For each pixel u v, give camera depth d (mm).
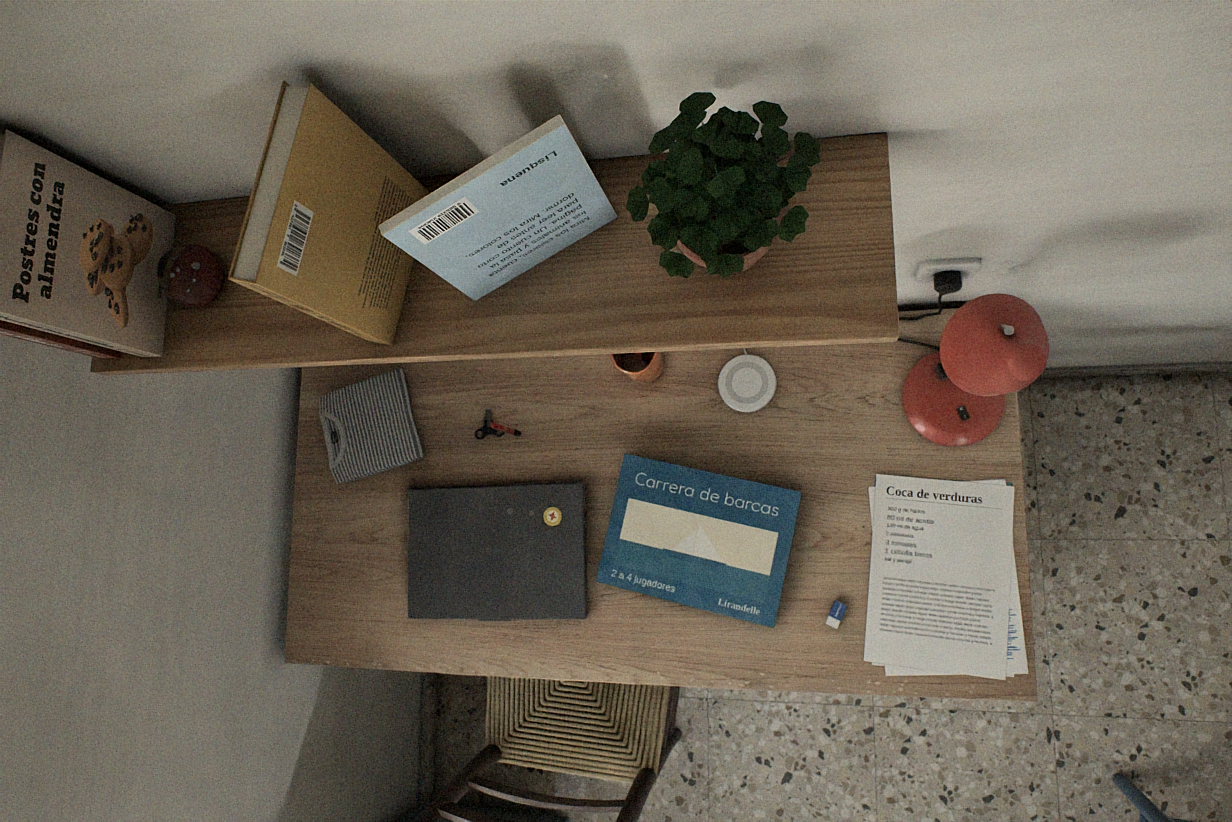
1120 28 603
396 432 1515
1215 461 1861
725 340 774
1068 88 688
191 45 634
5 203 735
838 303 754
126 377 1210
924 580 1281
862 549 1313
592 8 589
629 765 1634
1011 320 954
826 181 775
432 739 2169
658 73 674
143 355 916
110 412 1179
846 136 777
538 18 601
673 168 637
